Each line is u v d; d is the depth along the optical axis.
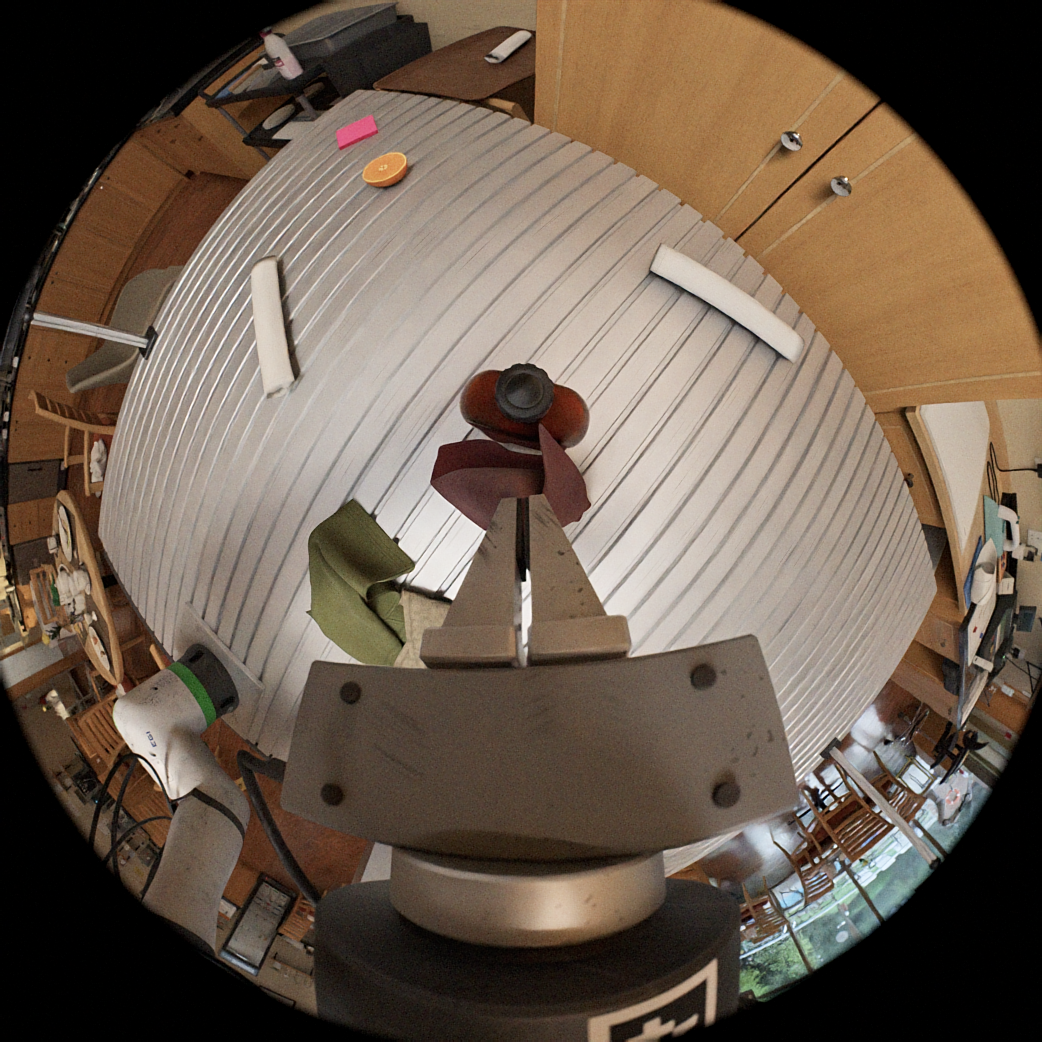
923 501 0.446
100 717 0.759
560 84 0.241
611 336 0.366
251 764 0.072
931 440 0.325
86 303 0.737
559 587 0.106
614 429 0.393
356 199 0.333
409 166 0.325
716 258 0.344
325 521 0.386
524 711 0.070
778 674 0.434
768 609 0.411
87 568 0.594
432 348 0.371
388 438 0.397
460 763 0.062
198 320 0.359
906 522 0.390
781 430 0.377
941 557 0.570
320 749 0.064
